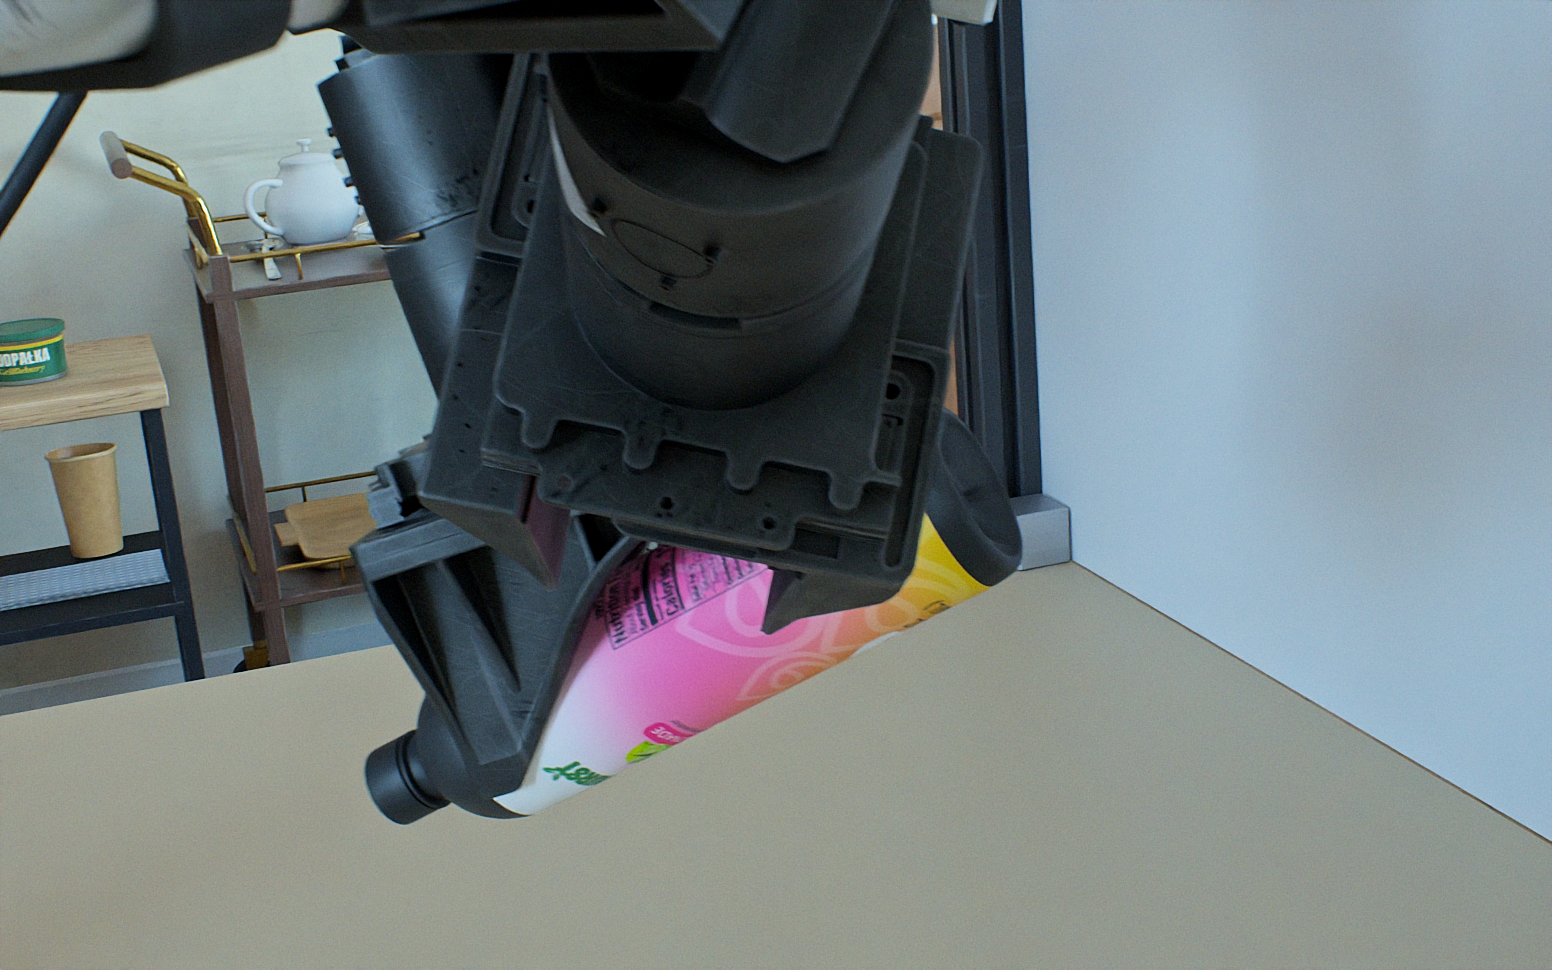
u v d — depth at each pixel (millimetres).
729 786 994
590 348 391
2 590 2495
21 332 2383
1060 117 1198
